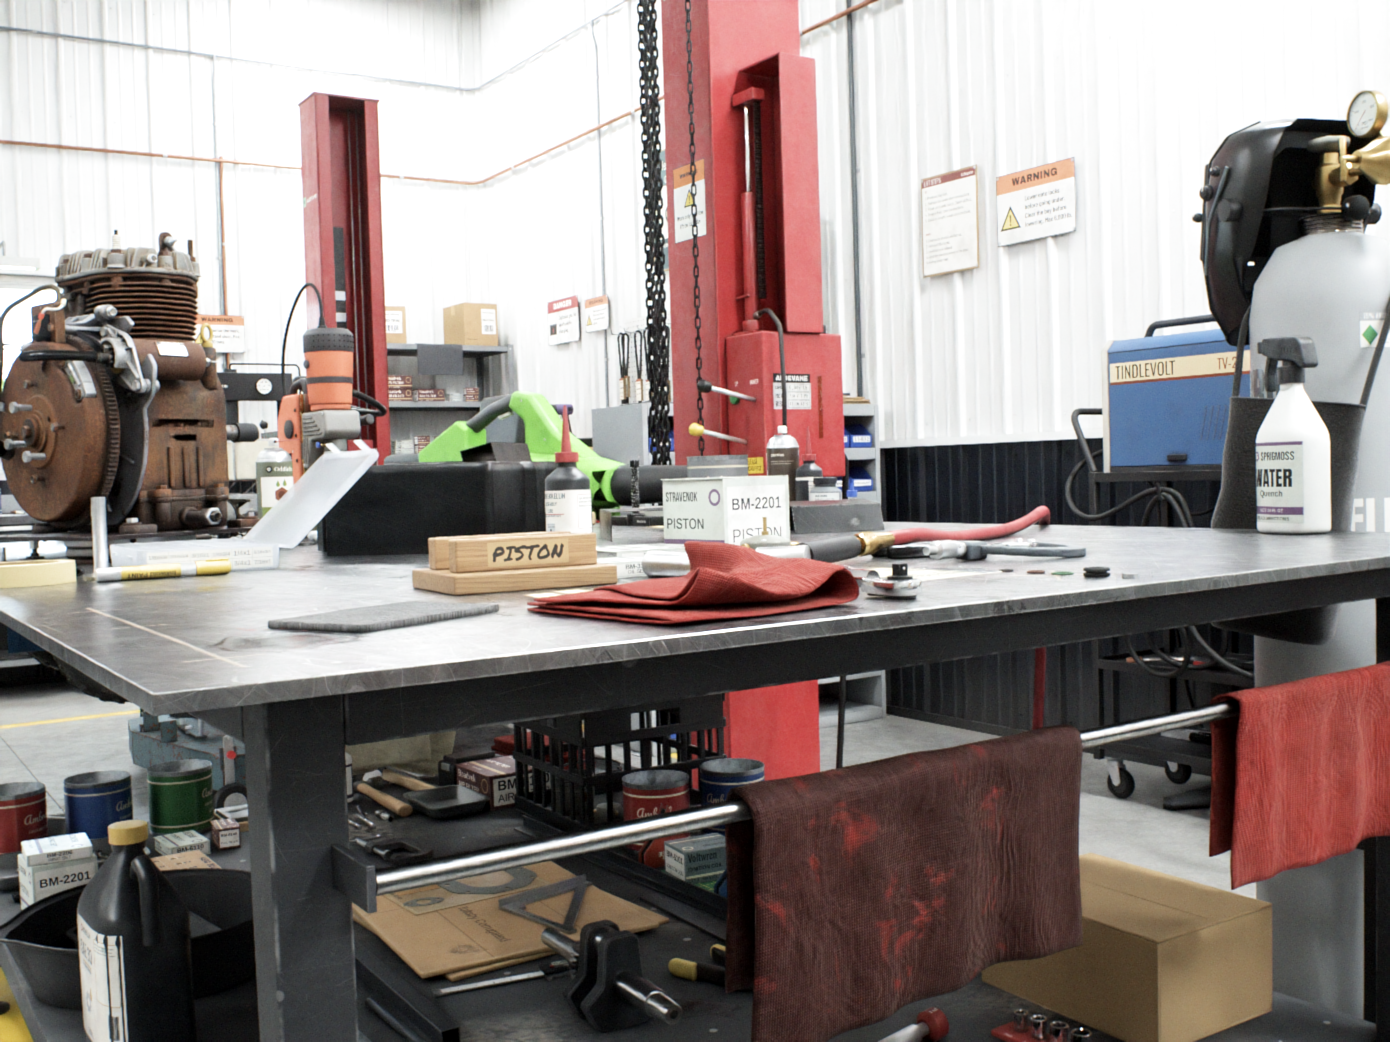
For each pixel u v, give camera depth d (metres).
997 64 4.811
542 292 7.804
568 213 7.467
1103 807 3.885
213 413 2.044
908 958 1.016
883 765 1.013
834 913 0.973
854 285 5.511
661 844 2.435
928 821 1.026
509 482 1.929
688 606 0.980
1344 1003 1.912
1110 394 3.937
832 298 5.660
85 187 7.156
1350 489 1.818
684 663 0.977
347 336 2.870
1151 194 4.318
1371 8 3.681
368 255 6.347
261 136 7.671
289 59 7.754
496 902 2.206
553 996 1.838
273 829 0.813
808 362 3.459
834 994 0.973
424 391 7.803
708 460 2.741
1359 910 1.902
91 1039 1.656
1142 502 4.408
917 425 5.245
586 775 2.592
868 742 4.922
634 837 0.888
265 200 7.690
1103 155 4.449
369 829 2.757
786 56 3.385
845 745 4.882
